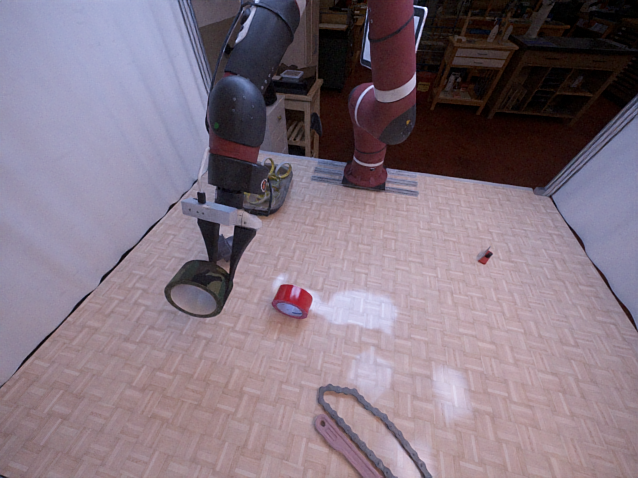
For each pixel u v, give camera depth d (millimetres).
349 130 3381
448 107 3985
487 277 767
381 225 912
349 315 675
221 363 589
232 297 705
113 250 763
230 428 508
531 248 849
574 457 490
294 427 511
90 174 651
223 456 480
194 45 904
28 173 532
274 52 473
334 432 495
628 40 4137
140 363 587
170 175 925
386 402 543
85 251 679
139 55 724
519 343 634
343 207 976
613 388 571
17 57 486
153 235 858
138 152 785
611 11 4641
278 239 856
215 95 356
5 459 474
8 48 473
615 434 515
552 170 2790
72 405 531
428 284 746
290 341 626
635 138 767
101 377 566
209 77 984
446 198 1025
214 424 512
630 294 700
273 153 1247
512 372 588
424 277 762
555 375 586
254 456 480
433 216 949
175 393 548
